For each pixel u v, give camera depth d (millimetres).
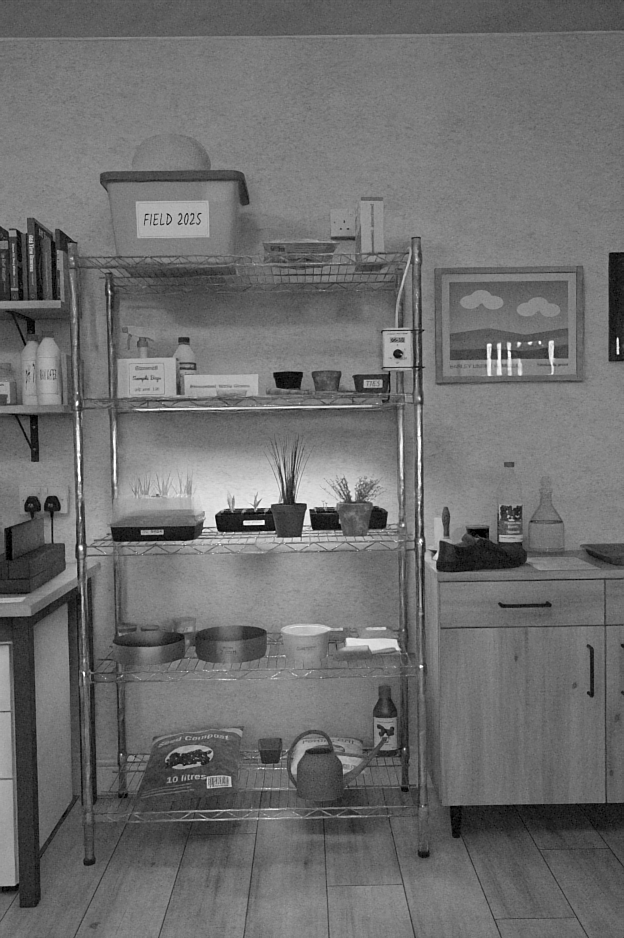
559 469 2785
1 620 2421
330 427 2770
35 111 2716
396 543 2789
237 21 2610
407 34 2711
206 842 2455
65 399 2558
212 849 2413
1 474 2765
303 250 2357
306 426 2769
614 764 2401
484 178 2741
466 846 2407
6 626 2342
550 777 2401
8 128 2717
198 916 2080
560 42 2725
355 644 2528
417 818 2585
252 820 2589
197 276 2568
